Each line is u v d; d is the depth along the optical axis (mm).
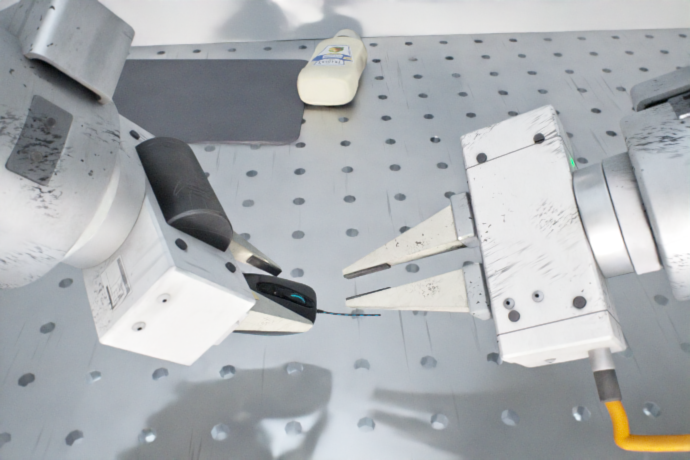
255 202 601
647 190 261
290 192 612
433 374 447
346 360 458
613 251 289
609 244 288
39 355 465
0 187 206
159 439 411
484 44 858
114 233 264
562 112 718
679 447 270
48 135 217
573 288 288
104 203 255
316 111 728
